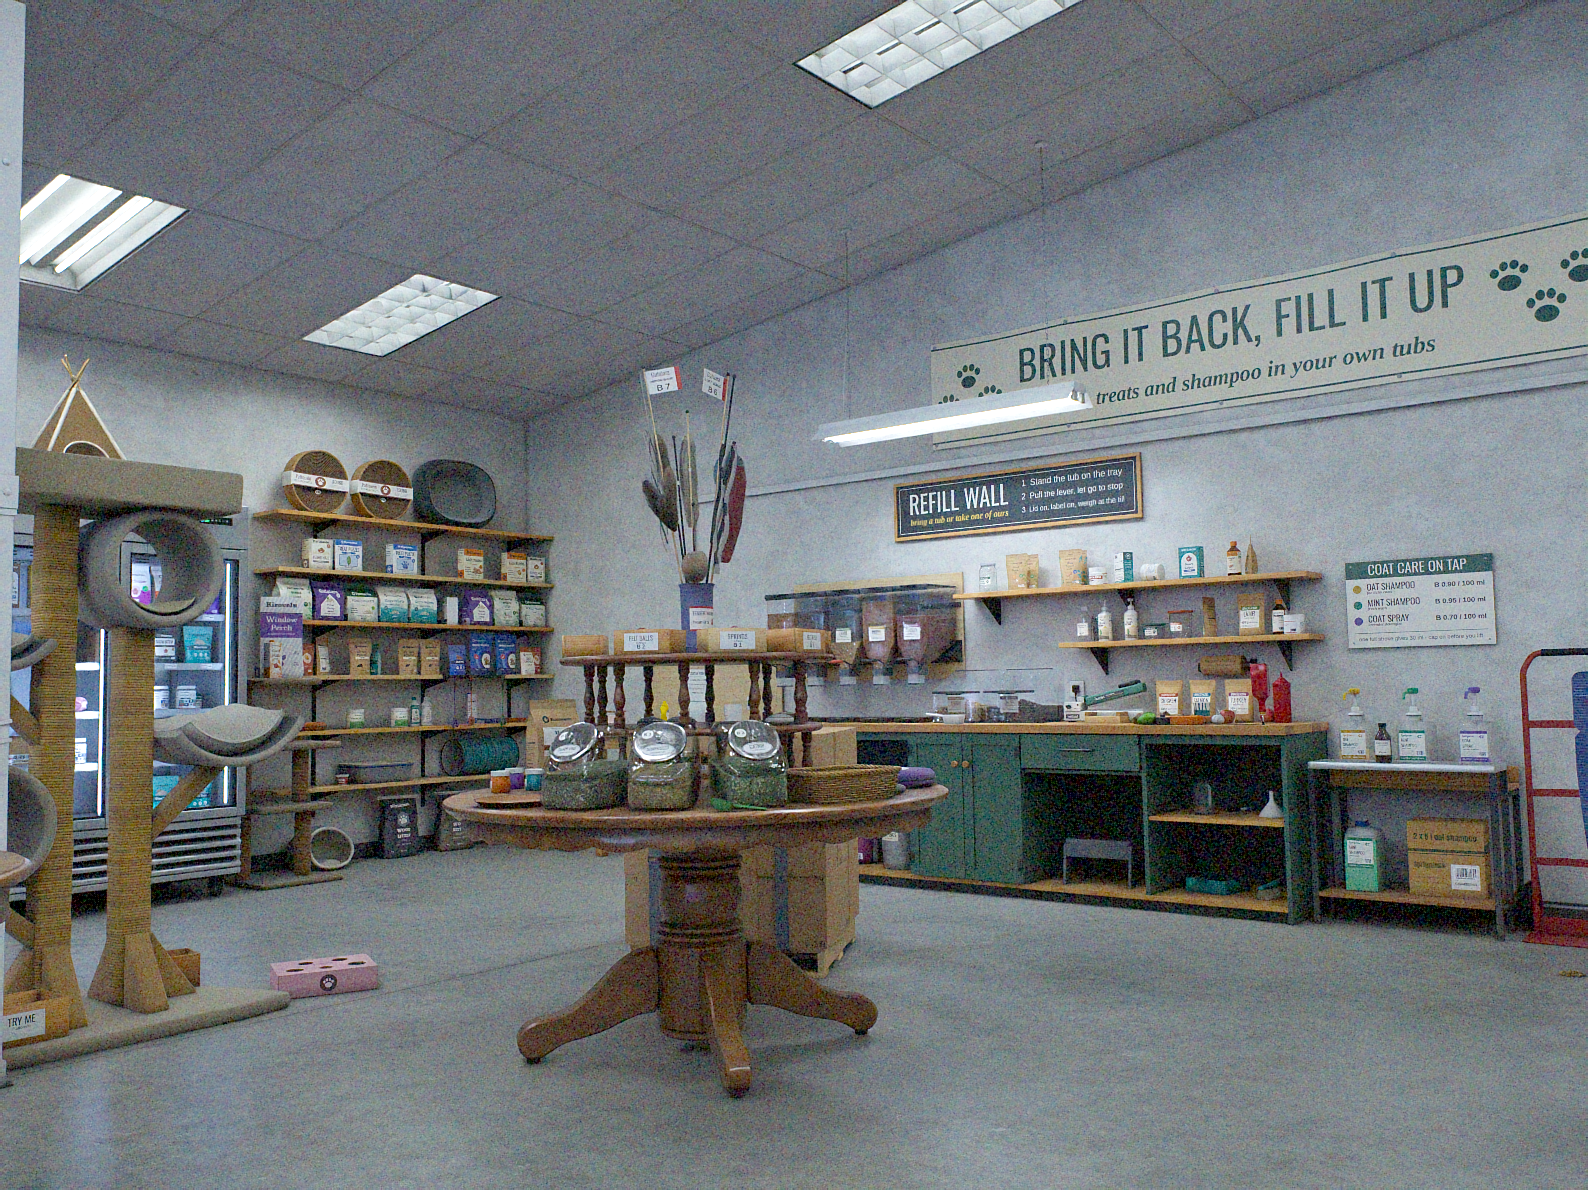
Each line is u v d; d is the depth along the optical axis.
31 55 4.879
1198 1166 2.897
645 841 3.287
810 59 5.626
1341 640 6.185
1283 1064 3.651
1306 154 6.383
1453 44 5.991
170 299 7.101
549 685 9.640
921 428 7.020
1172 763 6.383
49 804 4.088
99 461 4.195
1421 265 6.030
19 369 7.161
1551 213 5.716
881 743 7.769
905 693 7.697
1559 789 5.392
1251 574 6.227
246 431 8.167
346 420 8.722
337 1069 3.768
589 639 3.935
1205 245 6.680
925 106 6.040
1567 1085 3.420
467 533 9.190
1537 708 5.669
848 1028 4.118
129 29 4.800
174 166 5.766
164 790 6.982
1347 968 4.838
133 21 4.757
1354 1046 3.816
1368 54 6.059
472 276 7.276
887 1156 2.993
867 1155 3.002
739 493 4.029
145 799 4.452
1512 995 4.387
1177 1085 3.479
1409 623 5.988
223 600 7.250
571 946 5.519
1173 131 6.577
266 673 7.465
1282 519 6.380
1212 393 6.619
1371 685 6.094
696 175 6.429
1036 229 7.288
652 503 3.921
